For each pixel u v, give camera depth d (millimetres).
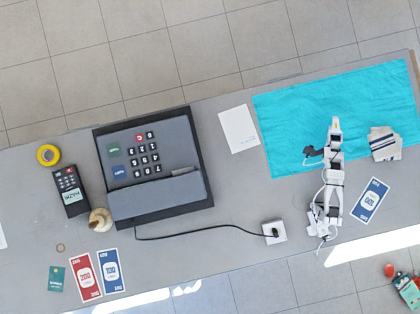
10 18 2599
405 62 1648
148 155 1507
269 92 1646
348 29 2599
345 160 1646
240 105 1647
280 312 2594
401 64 1647
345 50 2598
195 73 2598
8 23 2599
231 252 1646
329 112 1646
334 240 1646
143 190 1457
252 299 2594
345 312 2594
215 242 1646
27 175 1647
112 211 1456
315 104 1646
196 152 1523
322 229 1576
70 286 1646
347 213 1646
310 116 1646
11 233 1646
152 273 1646
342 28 2599
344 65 1648
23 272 1646
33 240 1646
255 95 1646
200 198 1457
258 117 1646
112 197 1456
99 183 1647
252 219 1646
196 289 2595
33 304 1645
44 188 1647
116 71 2598
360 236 1646
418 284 2545
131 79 2598
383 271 2595
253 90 1647
